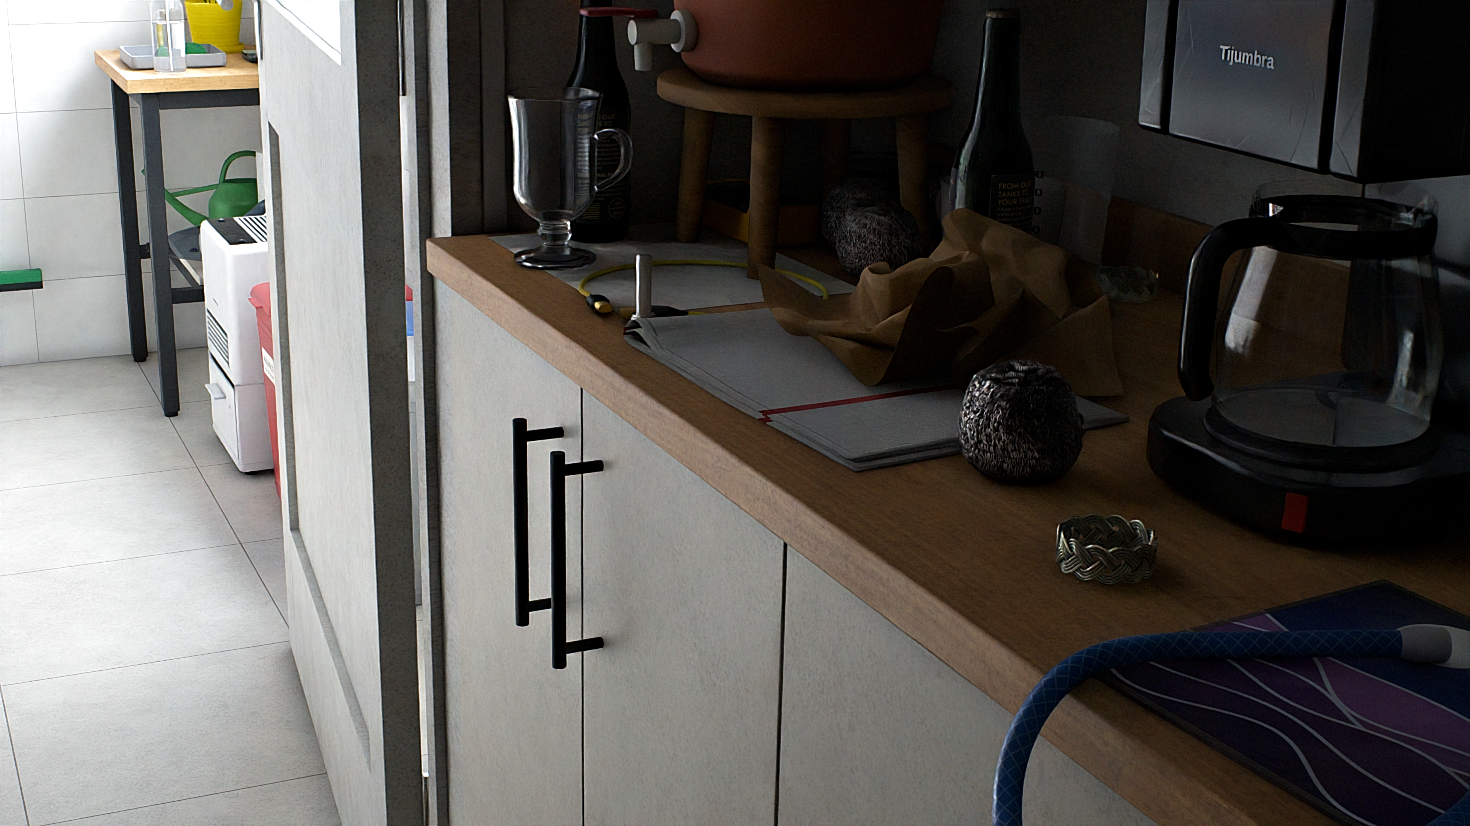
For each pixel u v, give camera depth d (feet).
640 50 4.834
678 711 4.115
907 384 3.945
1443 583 2.994
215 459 12.338
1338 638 2.658
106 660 9.356
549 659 4.919
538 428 4.783
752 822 3.810
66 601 10.047
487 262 5.034
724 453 3.567
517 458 4.571
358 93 5.599
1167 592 2.935
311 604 8.273
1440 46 2.832
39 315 14.317
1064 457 3.381
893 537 3.139
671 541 4.039
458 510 5.561
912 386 3.932
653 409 3.873
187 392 13.762
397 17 5.556
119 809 7.948
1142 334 4.462
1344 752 2.408
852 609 3.296
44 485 11.781
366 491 6.131
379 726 6.324
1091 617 2.835
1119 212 5.055
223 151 14.563
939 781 3.079
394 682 6.223
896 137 5.029
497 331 5.009
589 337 4.320
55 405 13.387
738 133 5.718
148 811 7.940
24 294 14.223
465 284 5.006
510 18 5.302
